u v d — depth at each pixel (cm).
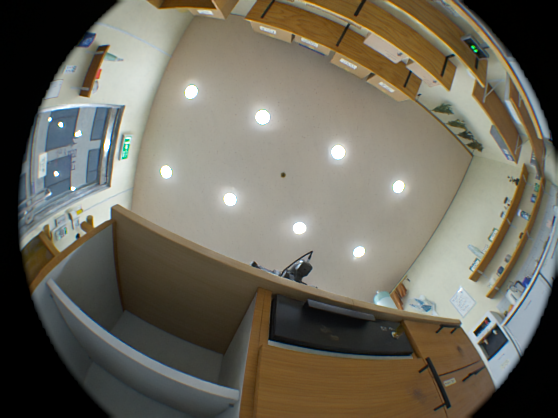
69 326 18.8
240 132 197.5
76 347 19.9
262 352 27.9
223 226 236.7
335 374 28.0
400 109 187.2
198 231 239.0
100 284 35.1
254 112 190.1
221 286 45.2
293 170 213.6
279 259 254.8
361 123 194.8
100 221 162.6
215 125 193.6
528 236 94.1
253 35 156.9
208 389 20.1
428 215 235.7
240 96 183.2
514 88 41.4
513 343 54.7
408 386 27.4
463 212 202.7
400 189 221.8
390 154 206.9
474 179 194.7
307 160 209.8
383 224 239.0
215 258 42.6
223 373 42.2
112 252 39.5
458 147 200.1
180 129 192.8
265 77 176.4
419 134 197.0
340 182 218.9
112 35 62.9
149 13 80.3
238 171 212.8
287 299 42.7
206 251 43.2
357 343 37.3
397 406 22.2
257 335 32.5
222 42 158.0
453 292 175.7
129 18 64.3
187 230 238.4
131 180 204.6
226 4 99.4
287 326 35.5
